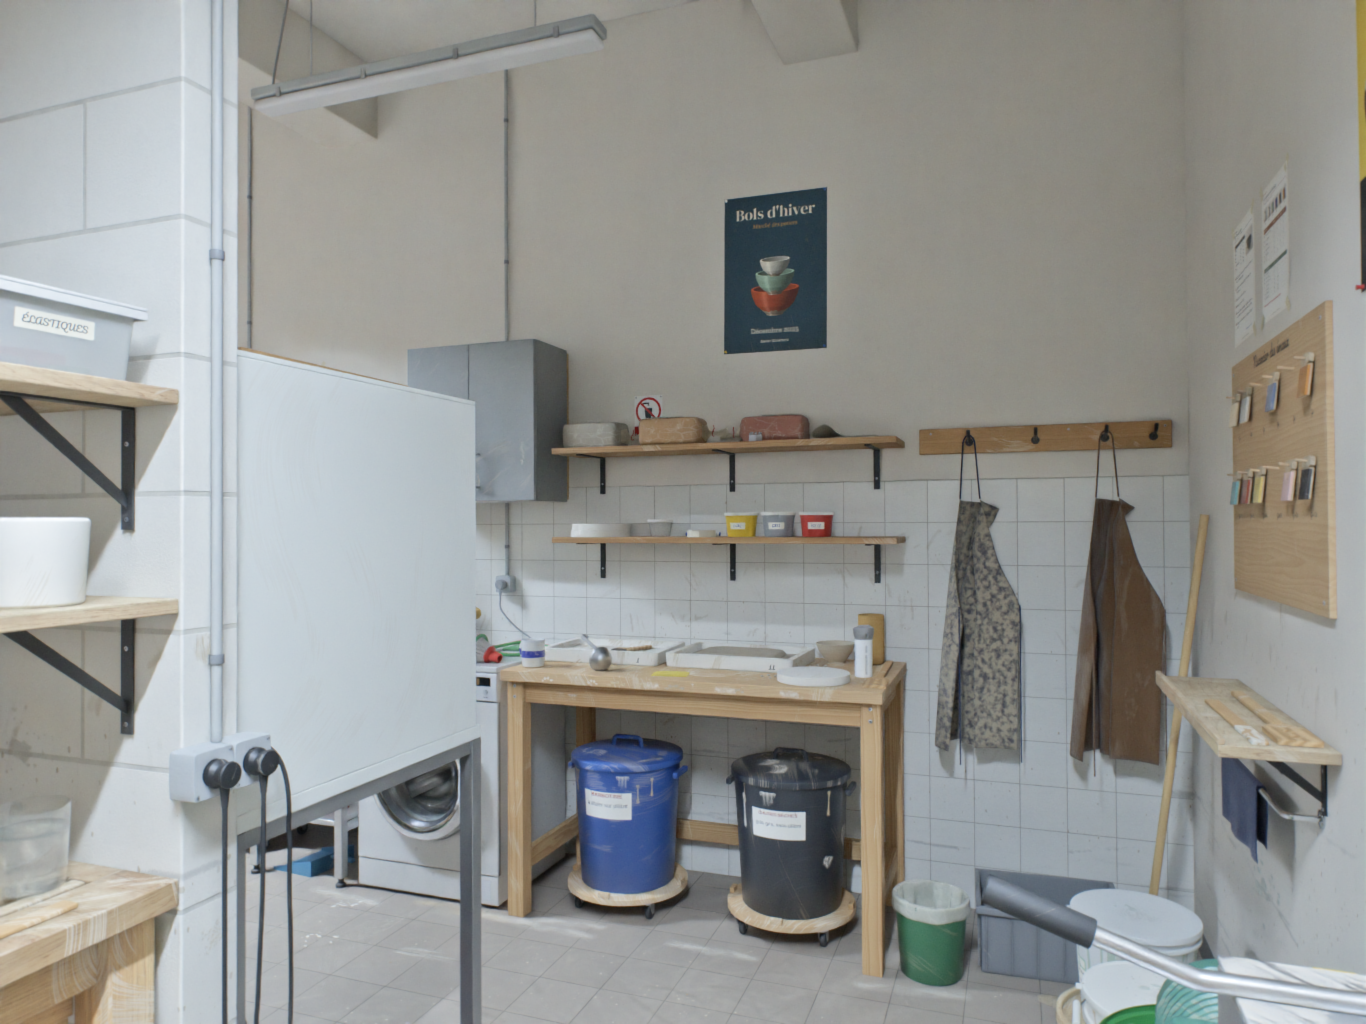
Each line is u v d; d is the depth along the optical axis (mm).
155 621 1313
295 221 4225
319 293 4172
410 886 3284
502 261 3837
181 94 1306
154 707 1312
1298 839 1814
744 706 2851
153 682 1313
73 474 1374
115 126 1351
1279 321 1911
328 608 1599
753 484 3442
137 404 1296
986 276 3161
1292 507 1791
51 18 1401
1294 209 1801
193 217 1320
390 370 4030
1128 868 2985
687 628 3528
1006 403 3134
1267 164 1990
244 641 1425
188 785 1261
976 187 3176
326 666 1593
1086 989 1844
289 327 4231
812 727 3354
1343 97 1527
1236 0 2252
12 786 1414
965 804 3164
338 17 3648
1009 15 3144
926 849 3208
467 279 3896
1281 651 1919
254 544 1445
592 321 3688
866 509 3293
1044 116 3101
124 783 1331
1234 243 2289
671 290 3569
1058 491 3070
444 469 1926
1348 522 1523
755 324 3448
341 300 4128
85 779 1359
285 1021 2461
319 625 1578
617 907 3179
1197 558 2598
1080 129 3061
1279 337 1868
